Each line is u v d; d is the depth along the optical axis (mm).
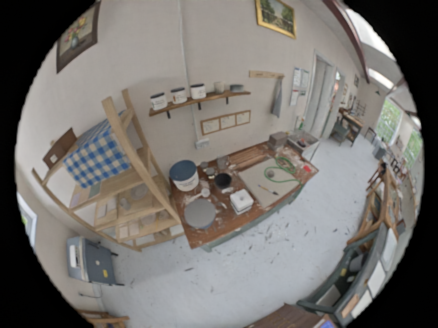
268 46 735
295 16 464
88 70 311
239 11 433
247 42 669
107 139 396
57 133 351
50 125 261
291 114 1466
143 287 870
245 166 1214
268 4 365
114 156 458
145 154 808
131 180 632
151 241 1251
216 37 579
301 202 1691
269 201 912
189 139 1066
